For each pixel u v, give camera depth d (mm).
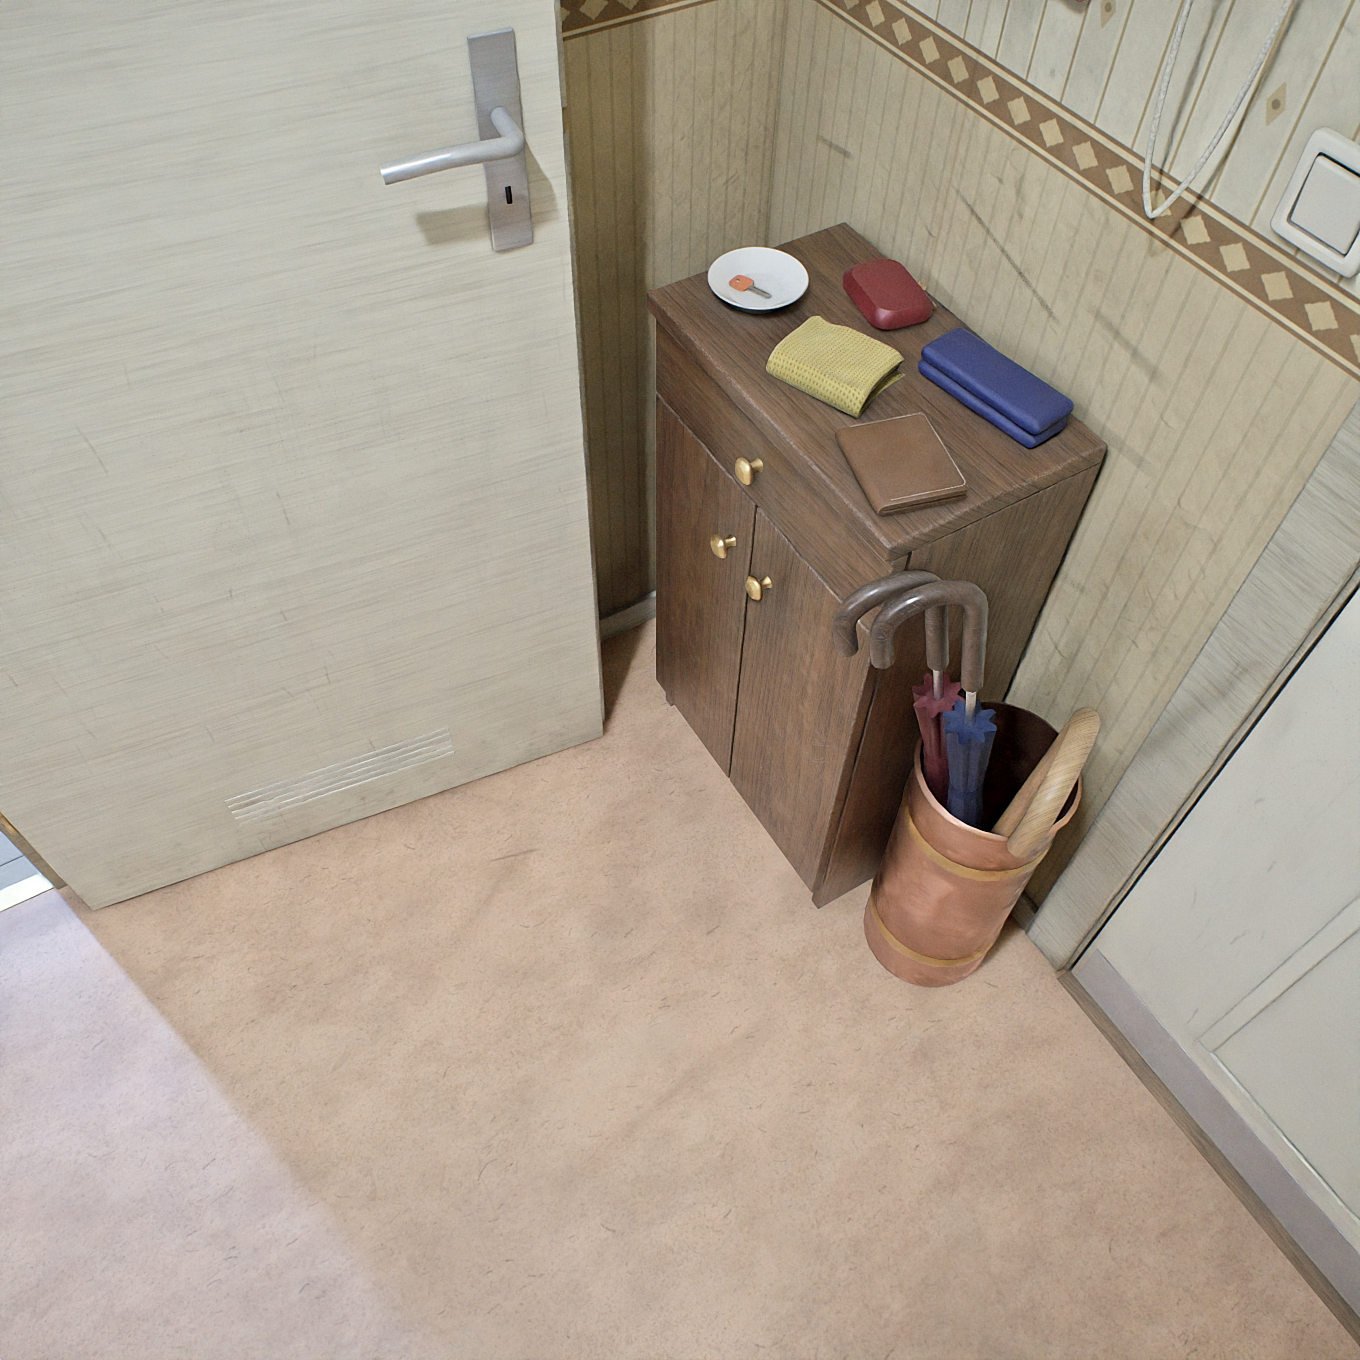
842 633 993
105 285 996
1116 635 1257
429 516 1350
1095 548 1229
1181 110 926
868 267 1254
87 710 1369
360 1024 1593
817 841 1534
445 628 1512
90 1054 1564
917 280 1300
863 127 1272
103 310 1012
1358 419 889
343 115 967
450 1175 1479
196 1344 1365
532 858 1745
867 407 1156
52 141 895
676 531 1511
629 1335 1376
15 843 1589
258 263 1035
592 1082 1550
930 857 1366
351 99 959
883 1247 1436
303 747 1583
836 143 1324
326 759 1624
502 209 1085
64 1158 1485
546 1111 1527
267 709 1495
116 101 891
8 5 818
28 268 960
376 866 1734
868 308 1222
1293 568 1000
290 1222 1444
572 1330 1378
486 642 1568
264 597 1344
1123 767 1343
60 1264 1413
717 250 1508
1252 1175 1458
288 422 1175
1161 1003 1476
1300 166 850
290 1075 1551
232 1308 1387
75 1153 1489
